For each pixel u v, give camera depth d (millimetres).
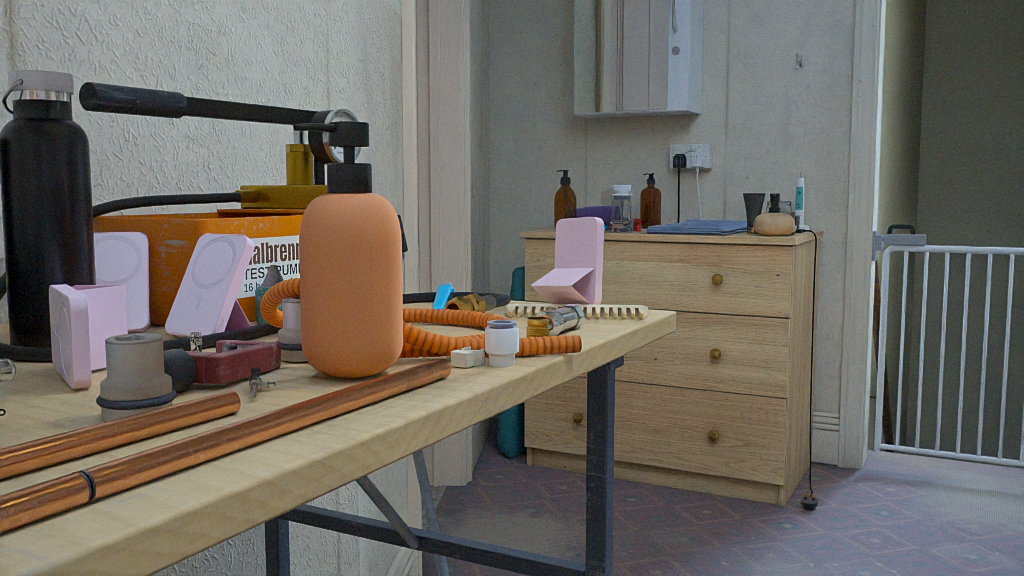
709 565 2266
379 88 1707
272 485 446
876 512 2632
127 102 892
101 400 535
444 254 2801
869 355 3070
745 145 3133
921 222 6752
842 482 2902
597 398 989
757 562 2283
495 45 3560
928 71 6632
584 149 3422
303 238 646
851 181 2958
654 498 2758
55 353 687
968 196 6585
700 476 2809
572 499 2751
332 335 638
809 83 3013
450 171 2771
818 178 3028
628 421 2872
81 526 375
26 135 752
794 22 3017
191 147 1204
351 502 1557
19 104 763
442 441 2854
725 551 2353
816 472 3006
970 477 2948
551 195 3506
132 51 1113
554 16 3429
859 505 2691
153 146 1149
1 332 884
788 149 3066
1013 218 6461
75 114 1047
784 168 3078
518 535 2465
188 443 450
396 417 555
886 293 2982
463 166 2773
